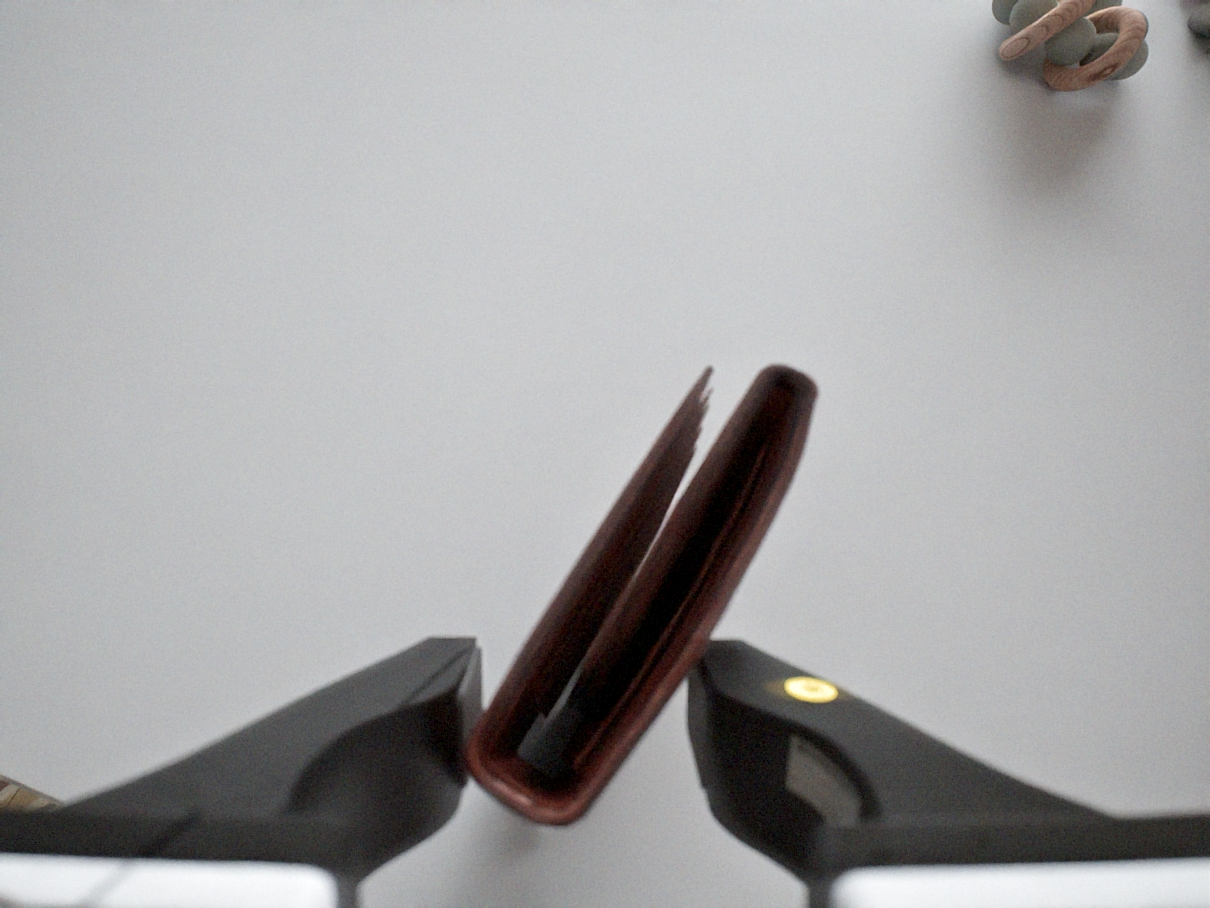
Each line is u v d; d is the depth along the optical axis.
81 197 0.263
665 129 0.293
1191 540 0.230
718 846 0.187
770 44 0.319
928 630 0.214
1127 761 0.201
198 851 0.051
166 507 0.216
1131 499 0.235
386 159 0.278
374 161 0.278
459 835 0.185
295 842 0.052
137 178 0.268
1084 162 0.300
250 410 0.231
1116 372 0.256
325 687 0.100
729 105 0.301
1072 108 0.314
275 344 0.242
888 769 0.079
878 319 0.260
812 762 0.089
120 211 0.261
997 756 0.200
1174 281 0.276
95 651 0.198
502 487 0.225
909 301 0.264
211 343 0.240
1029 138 0.304
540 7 0.321
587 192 0.277
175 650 0.199
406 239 0.263
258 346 0.241
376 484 0.223
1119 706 0.207
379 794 0.092
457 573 0.213
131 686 0.195
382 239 0.262
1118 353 0.260
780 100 0.304
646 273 0.262
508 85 0.299
